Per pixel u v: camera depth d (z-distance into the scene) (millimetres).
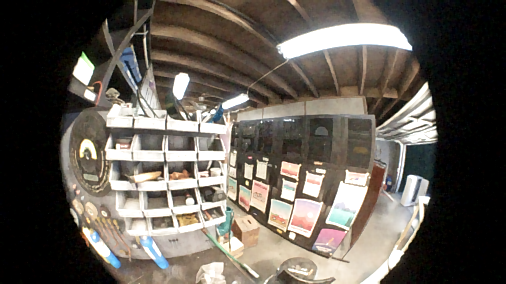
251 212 2031
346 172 868
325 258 738
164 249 288
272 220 1590
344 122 906
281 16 431
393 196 1146
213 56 1044
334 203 920
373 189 728
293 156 1503
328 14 237
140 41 308
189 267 282
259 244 1301
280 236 1470
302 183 1297
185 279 188
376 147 2788
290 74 1337
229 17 394
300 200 1247
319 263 689
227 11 356
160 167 328
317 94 1522
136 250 162
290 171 1452
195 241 424
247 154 2184
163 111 320
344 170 903
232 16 391
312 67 1039
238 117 3349
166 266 212
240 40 789
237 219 1417
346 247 748
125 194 206
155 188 237
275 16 444
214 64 1152
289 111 2021
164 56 719
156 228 222
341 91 1217
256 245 1278
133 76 467
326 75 1097
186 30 514
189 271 254
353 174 799
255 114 2769
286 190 1476
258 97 2271
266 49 905
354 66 660
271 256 1033
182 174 363
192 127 312
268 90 1869
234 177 2524
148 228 192
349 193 799
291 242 1286
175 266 248
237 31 660
